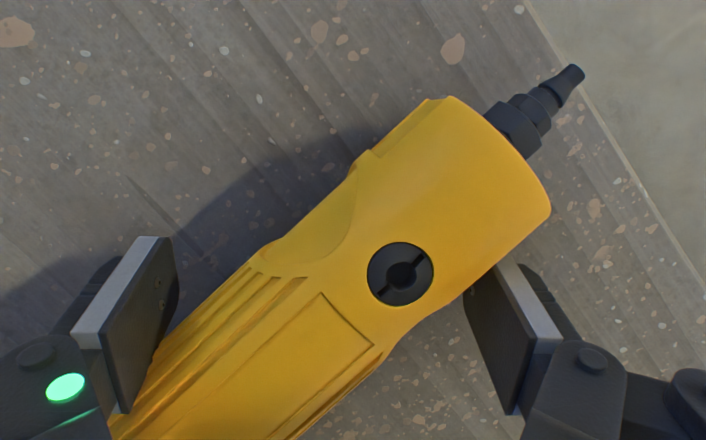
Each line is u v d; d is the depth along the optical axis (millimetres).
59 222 127
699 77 972
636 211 137
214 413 93
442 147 89
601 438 66
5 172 123
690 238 1071
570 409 70
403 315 93
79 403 67
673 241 141
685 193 1040
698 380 77
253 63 119
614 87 966
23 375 71
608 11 924
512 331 93
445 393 150
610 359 80
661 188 1033
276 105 122
